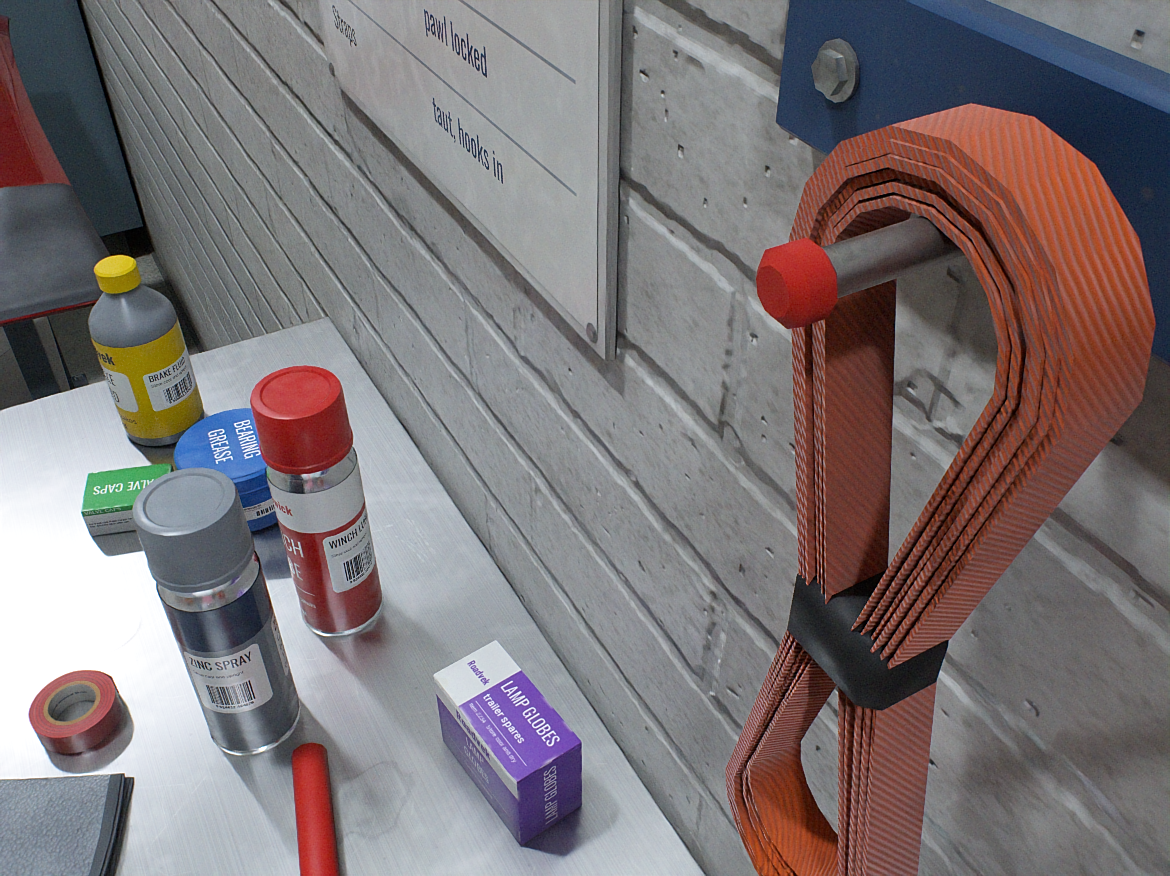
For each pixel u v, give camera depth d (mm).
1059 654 349
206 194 1748
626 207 511
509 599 866
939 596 290
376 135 826
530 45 527
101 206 2855
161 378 966
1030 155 235
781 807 438
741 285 445
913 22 297
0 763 752
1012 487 253
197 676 706
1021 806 391
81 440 1017
